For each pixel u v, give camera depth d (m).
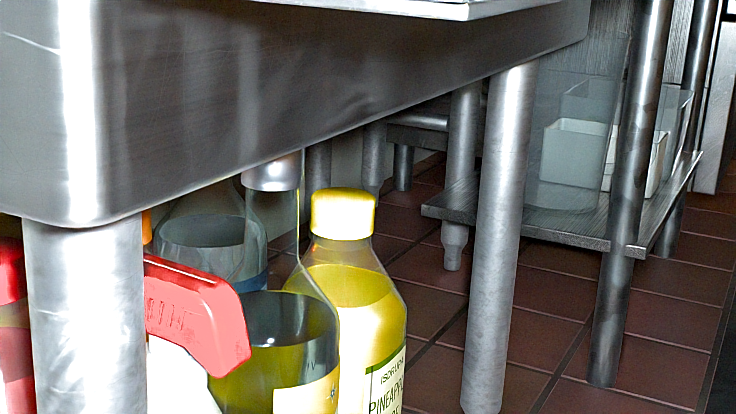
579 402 0.951
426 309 1.163
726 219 1.603
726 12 1.312
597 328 0.970
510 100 0.737
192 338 0.395
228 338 0.395
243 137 0.302
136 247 0.309
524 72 0.730
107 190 0.246
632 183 0.909
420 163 1.878
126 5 0.239
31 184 0.245
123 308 0.308
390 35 0.395
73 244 0.292
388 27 0.391
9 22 0.233
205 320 0.388
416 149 1.865
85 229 0.291
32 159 0.242
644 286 1.276
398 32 0.402
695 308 1.209
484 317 0.801
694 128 1.331
